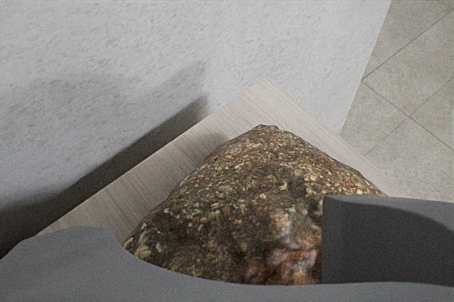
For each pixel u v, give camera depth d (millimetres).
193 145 292
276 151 202
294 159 197
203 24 326
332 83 618
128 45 286
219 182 189
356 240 100
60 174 329
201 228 171
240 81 426
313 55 505
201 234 169
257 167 191
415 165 1207
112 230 85
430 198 1147
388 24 1545
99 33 262
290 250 161
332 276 118
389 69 1418
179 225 177
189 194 190
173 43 317
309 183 180
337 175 194
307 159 198
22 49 231
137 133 364
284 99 313
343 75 627
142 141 378
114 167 375
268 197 173
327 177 189
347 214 102
